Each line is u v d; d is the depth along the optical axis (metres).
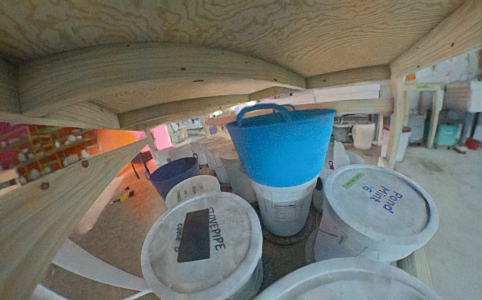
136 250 0.411
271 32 0.199
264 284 0.249
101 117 0.260
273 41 0.240
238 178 0.677
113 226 0.555
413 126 0.641
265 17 0.149
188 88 0.509
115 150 0.279
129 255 0.362
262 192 0.391
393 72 0.256
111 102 0.280
